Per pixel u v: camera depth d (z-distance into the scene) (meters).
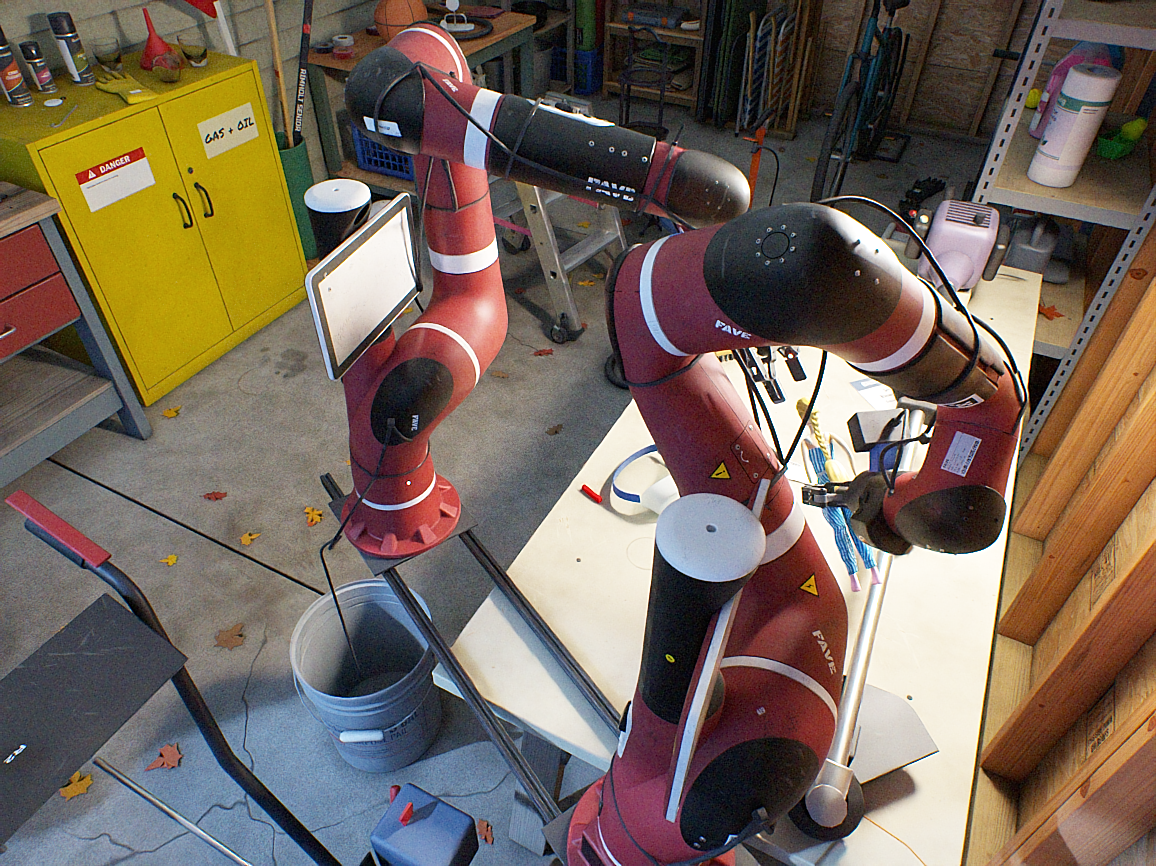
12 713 0.985
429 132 0.893
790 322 0.568
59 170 2.257
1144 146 2.304
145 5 2.784
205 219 2.754
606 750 1.107
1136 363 1.899
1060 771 1.578
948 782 1.078
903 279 0.603
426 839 1.153
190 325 2.841
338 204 0.971
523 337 3.143
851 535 1.144
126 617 1.098
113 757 1.844
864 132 4.254
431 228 1.164
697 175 0.901
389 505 1.292
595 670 1.202
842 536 1.134
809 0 4.242
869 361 0.648
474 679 1.188
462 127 0.886
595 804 1.015
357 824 1.737
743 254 0.568
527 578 1.331
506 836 1.721
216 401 2.824
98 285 2.475
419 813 1.182
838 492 1.056
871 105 4.143
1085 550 1.808
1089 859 1.264
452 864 1.143
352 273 1.023
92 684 1.039
